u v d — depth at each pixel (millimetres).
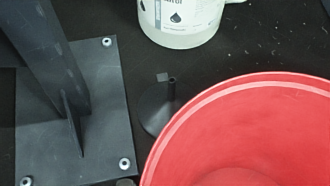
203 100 350
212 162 509
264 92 371
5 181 539
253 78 353
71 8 707
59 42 399
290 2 723
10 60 431
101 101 594
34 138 560
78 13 701
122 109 587
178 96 553
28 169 536
